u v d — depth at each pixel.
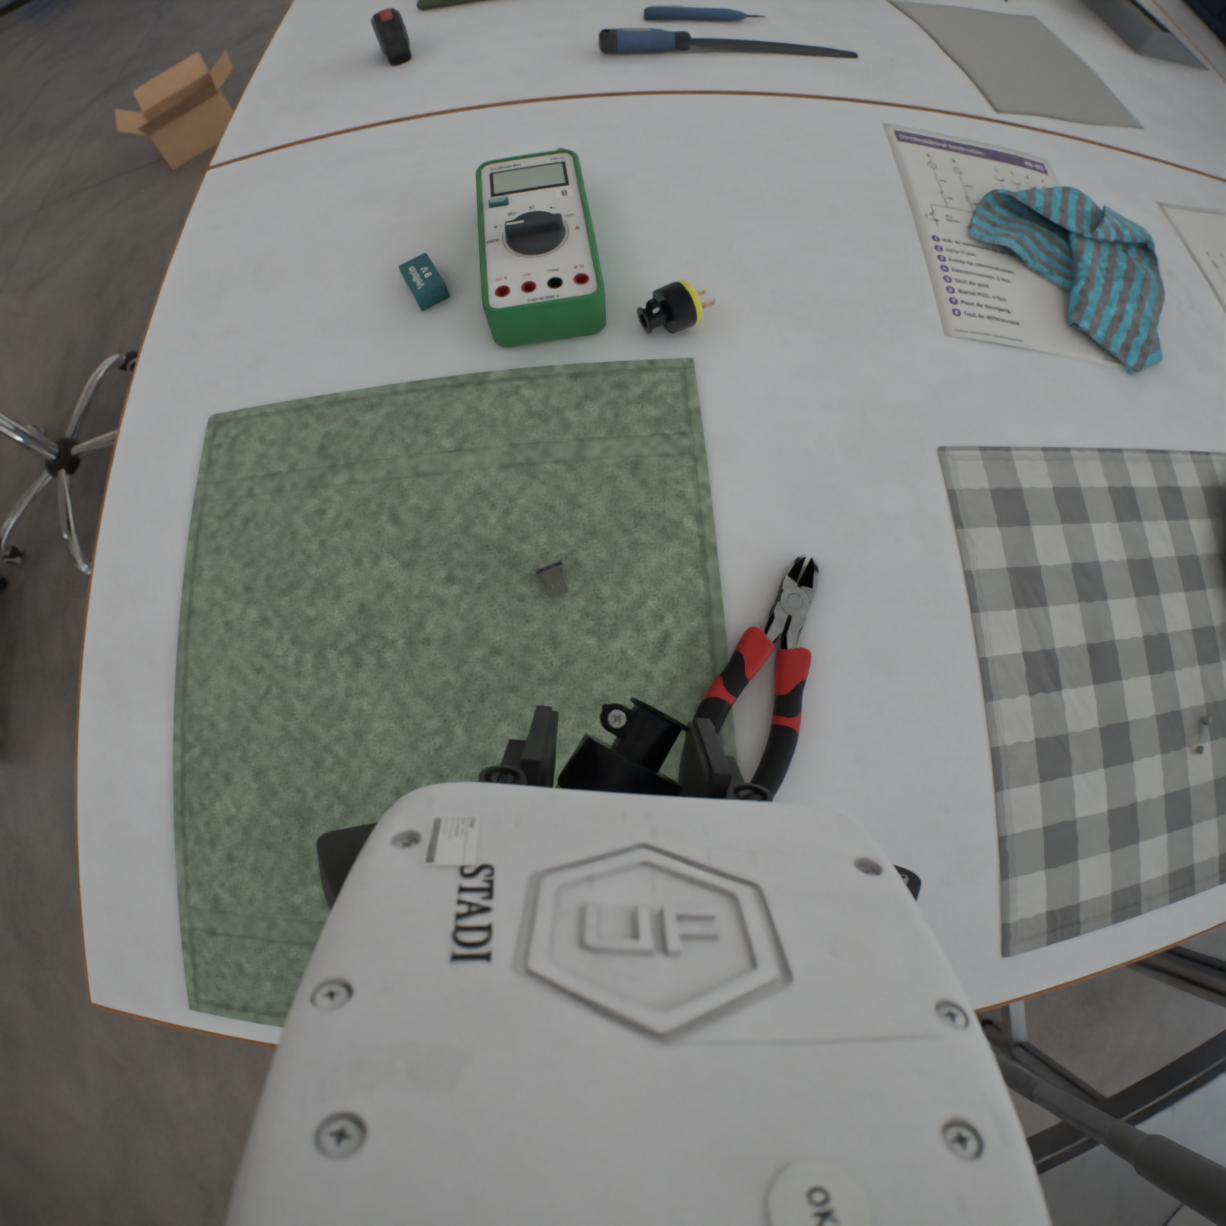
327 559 0.398
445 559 0.395
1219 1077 0.322
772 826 0.109
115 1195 0.909
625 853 0.099
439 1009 0.062
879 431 0.415
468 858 0.092
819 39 0.546
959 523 0.396
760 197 0.473
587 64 0.532
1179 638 0.370
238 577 0.397
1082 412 0.418
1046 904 0.331
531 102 0.517
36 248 1.667
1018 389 0.423
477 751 0.366
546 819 0.106
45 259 1.642
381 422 0.422
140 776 0.368
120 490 0.423
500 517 0.401
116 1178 0.923
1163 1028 0.967
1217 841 0.331
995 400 0.421
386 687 0.376
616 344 0.436
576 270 0.403
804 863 0.098
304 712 0.373
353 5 0.602
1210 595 0.377
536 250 0.405
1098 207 0.453
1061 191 0.450
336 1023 0.058
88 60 2.087
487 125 0.508
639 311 0.418
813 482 0.406
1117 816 0.342
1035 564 0.388
